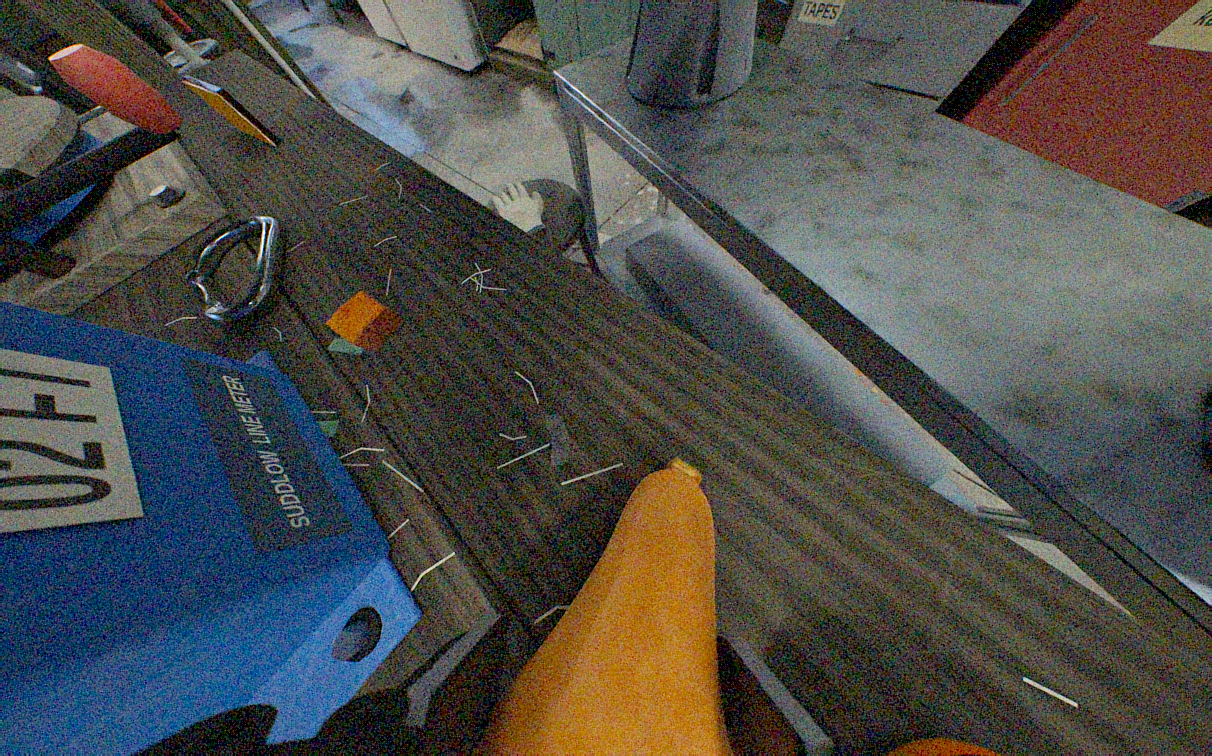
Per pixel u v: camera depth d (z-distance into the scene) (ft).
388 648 0.326
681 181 1.319
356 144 0.820
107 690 0.178
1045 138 2.327
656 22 1.311
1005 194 1.041
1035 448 0.728
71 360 0.276
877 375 0.972
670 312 2.730
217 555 0.238
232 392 0.383
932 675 0.274
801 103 1.395
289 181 0.785
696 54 1.331
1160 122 1.987
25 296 0.621
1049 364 0.801
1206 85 1.813
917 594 0.298
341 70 7.701
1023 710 0.259
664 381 0.424
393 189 0.708
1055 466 0.709
